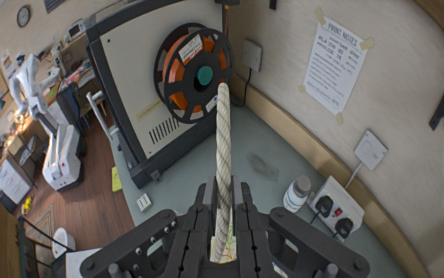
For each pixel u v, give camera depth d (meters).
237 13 0.546
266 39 0.505
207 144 0.615
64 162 1.242
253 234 0.062
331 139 0.455
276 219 0.076
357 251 0.348
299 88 0.486
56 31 1.256
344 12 0.260
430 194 0.157
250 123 0.670
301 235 0.063
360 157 0.367
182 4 0.304
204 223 0.078
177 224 0.084
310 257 0.056
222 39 0.340
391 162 0.280
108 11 0.417
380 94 0.263
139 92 0.347
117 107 0.322
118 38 0.251
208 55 0.339
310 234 0.063
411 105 0.188
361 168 0.383
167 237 0.079
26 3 0.616
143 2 0.246
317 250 0.054
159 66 0.351
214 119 0.595
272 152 0.586
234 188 0.109
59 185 1.291
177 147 0.533
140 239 0.065
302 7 0.348
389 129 0.266
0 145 0.812
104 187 1.485
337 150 0.447
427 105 0.143
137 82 0.331
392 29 0.172
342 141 0.420
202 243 0.061
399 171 0.259
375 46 0.230
